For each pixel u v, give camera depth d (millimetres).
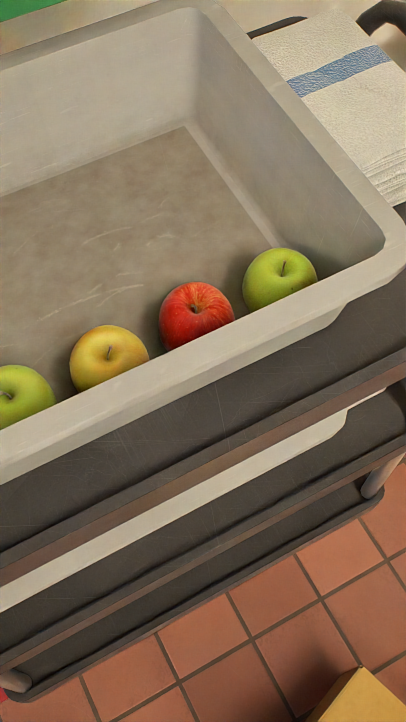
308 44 762
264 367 686
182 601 1241
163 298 720
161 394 627
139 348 630
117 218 767
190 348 550
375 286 585
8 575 603
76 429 526
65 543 610
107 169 798
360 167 690
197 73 784
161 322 653
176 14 735
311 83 736
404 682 1359
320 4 956
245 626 1405
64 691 1349
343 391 655
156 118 818
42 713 1332
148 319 708
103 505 605
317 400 651
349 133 705
